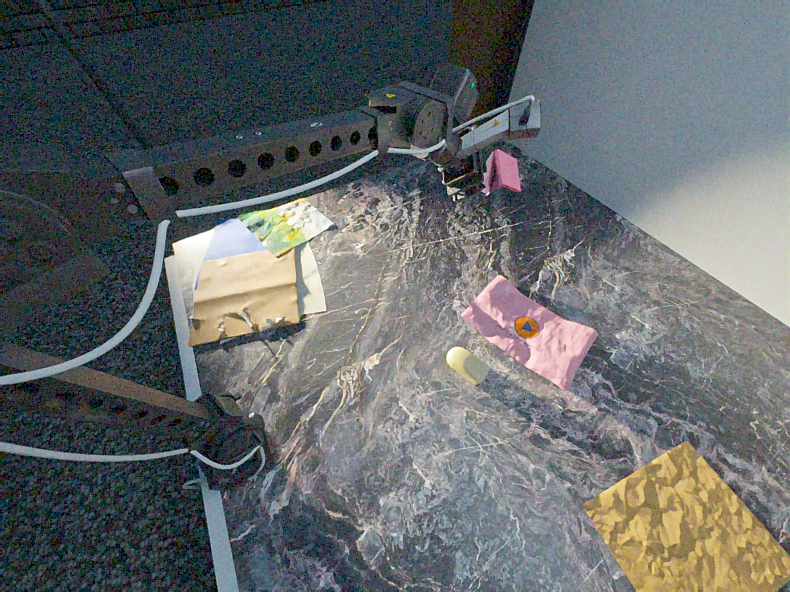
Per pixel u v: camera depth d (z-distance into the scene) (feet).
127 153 0.695
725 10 1.997
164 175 0.702
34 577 3.556
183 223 7.108
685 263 2.772
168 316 5.624
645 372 2.183
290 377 2.191
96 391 0.871
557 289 2.618
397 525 1.691
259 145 0.828
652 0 2.275
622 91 2.684
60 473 4.170
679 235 2.772
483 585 1.546
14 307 0.562
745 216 2.334
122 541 3.738
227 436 1.436
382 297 2.590
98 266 0.638
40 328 5.506
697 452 1.880
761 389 2.104
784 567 1.567
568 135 3.281
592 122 3.012
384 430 1.977
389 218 3.173
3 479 4.136
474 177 1.667
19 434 4.467
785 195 2.111
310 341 2.356
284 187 7.871
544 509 1.725
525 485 1.793
